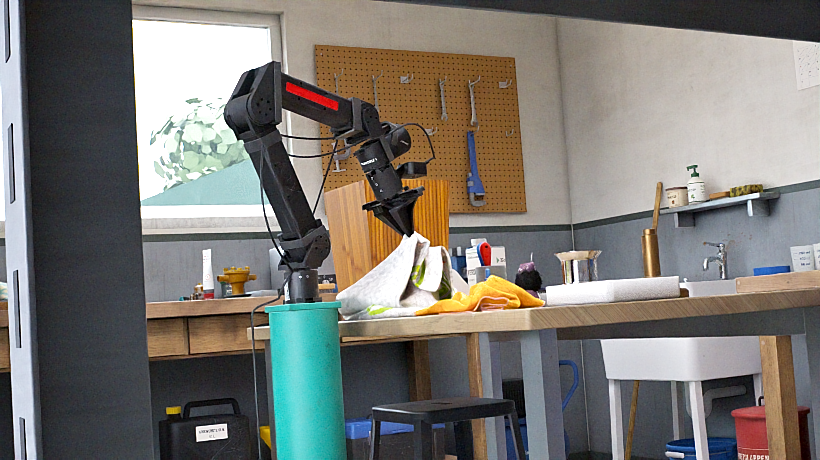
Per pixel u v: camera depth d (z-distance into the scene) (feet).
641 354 12.487
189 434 11.743
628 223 15.094
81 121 0.983
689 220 13.850
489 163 15.575
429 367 14.460
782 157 12.544
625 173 15.130
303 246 6.103
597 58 15.626
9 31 0.891
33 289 0.837
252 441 13.535
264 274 13.839
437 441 13.072
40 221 0.956
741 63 13.086
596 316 4.991
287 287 6.137
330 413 6.000
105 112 0.994
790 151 12.432
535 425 4.972
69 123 0.977
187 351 11.338
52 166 0.966
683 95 14.026
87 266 0.972
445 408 7.361
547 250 16.002
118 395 0.974
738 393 13.064
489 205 15.502
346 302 6.616
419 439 7.242
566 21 16.276
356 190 7.715
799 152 12.312
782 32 1.430
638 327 7.285
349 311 6.676
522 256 15.777
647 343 12.376
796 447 10.561
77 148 0.979
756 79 12.874
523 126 16.025
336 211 8.046
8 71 0.904
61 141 0.972
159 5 13.678
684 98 14.011
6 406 12.177
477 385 12.928
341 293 6.661
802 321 6.007
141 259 0.997
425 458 7.207
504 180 15.670
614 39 15.265
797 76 12.285
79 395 0.957
